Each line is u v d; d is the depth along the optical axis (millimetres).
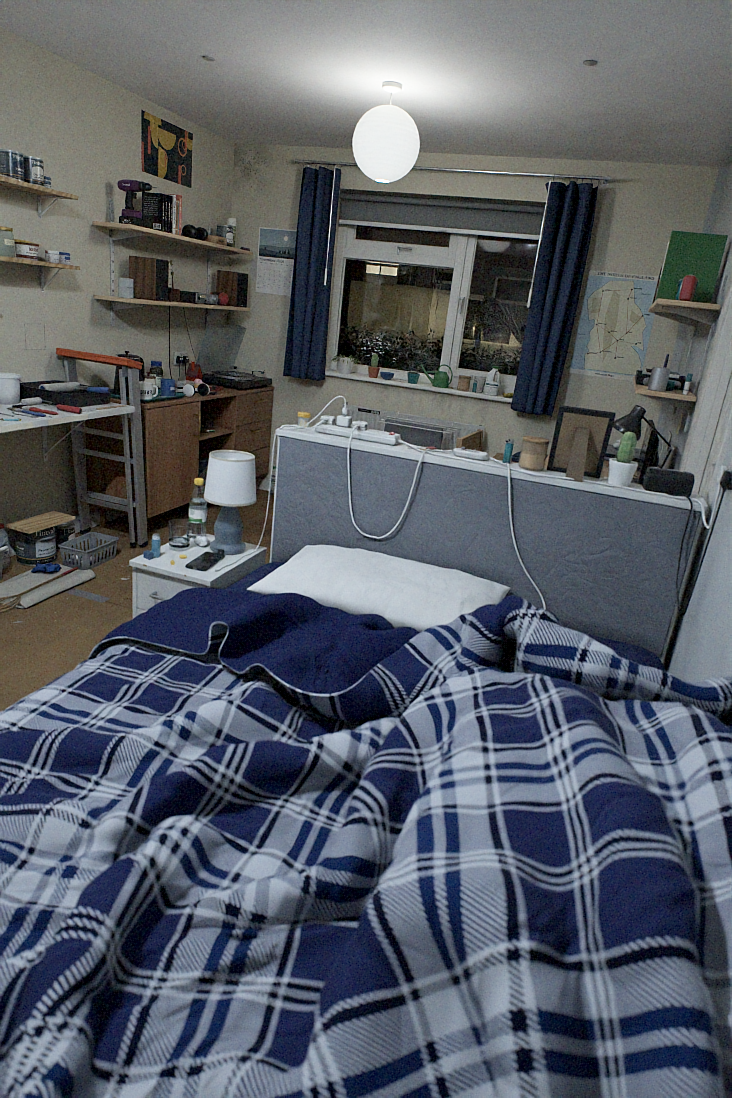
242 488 2294
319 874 991
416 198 4412
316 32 2571
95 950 820
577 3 2104
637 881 773
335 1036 739
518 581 2201
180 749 1294
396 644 1542
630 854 808
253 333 4997
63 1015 757
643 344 4179
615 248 4089
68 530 3677
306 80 3149
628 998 720
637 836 832
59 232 3434
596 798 904
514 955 729
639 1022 701
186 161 4234
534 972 721
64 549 3479
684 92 2745
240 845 1103
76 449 3738
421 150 4247
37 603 3094
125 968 883
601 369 4294
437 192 4329
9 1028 785
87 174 3524
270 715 1372
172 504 4125
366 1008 752
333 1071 718
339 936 969
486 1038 724
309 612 1814
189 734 1310
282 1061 793
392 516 2284
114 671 1551
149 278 3833
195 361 4771
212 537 2531
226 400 4605
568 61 2566
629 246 4062
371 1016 747
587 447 2109
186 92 3575
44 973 788
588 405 4378
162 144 4000
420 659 1498
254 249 4823
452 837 902
